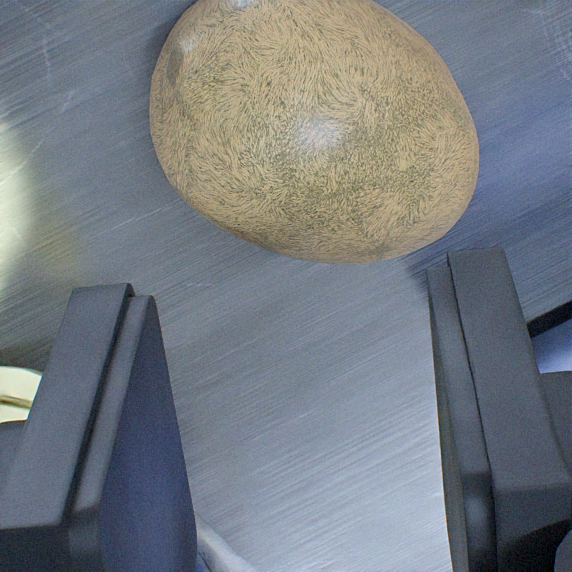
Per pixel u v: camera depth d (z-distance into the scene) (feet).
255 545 0.997
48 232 0.768
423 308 0.902
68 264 0.786
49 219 0.763
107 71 0.717
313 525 1.004
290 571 1.029
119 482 0.336
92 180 0.756
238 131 0.607
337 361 0.906
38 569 0.304
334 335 0.891
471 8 0.767
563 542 0.284
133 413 0.363
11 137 0.722
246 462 0.938
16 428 0.389
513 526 0.295
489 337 0.351
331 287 0.864
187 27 0.649
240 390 0.894
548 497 0.292
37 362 0.823
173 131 0.641
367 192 0.618
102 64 0.713
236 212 0.629
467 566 0.311
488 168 0.845
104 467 0.324
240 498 0.959
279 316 0.864
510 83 0.810
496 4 0.771
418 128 0.624
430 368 0.940
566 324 0.899
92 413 0.343
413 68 0.638
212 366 0.872
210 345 0.861
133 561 0.343
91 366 0.362
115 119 0.737
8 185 0.740
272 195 0.612
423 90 0.636
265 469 0.949
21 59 0.696
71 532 0.307
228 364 0.876
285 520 0.990
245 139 0.606
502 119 0.825
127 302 0.404
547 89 0.822
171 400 0.427
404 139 0.619
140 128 0.745
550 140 0.848
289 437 0.937
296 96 0.602
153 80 0.673
